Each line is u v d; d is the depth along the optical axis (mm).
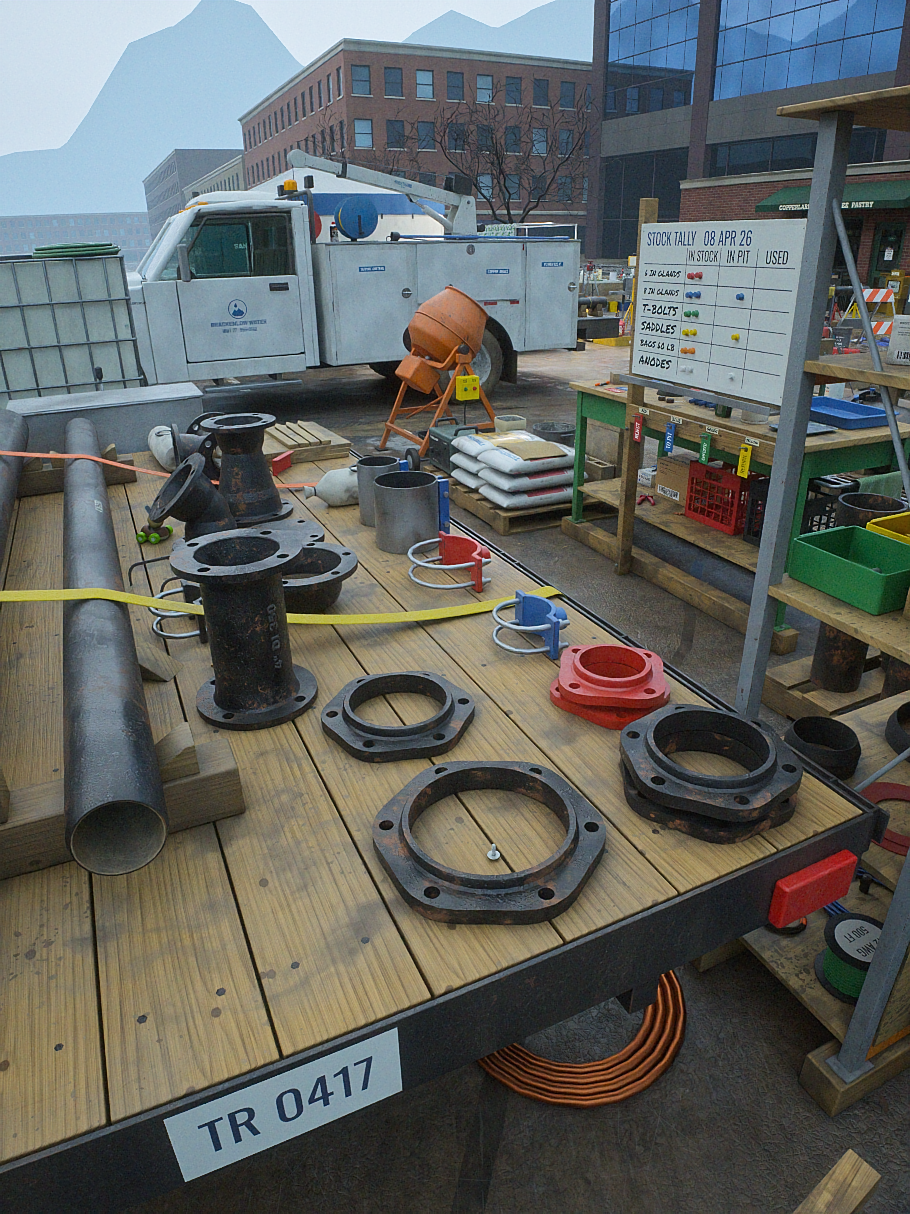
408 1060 899
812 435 2931
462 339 5575
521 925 984
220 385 7103
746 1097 1488
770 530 1370
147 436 3387
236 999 888
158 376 6863
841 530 1457
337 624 1781
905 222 17964
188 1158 805
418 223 11920
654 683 1411
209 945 959
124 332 4501
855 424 3013
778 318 2674
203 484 2130
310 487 2551
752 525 3421
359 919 996
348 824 1165
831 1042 1495
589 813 1139
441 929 980
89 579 1509
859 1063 1424
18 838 1043
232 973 921
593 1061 1570
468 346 5637
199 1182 1357
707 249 2907
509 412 7711
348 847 1118
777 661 3081
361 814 1185
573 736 1364
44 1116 756
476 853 1105
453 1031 914
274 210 6823
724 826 1130
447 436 5068
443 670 1582
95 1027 851
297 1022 860
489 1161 1391
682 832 1134
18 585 2019
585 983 995
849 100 1030
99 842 981
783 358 2691
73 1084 788
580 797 1173
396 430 6093
